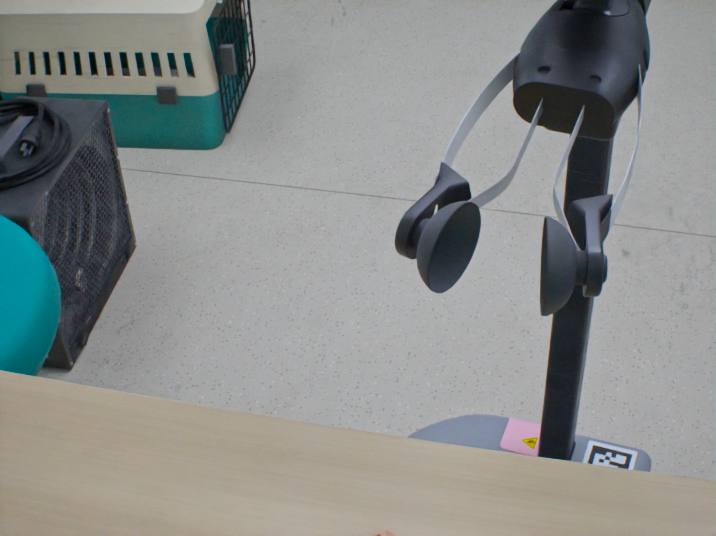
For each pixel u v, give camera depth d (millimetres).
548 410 1273
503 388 1632
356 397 1630
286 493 587
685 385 1620
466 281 1811
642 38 565
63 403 640
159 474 599
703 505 568
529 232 1898
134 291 1822
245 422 625
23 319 1025
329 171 2050
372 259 1860
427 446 608
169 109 2052
